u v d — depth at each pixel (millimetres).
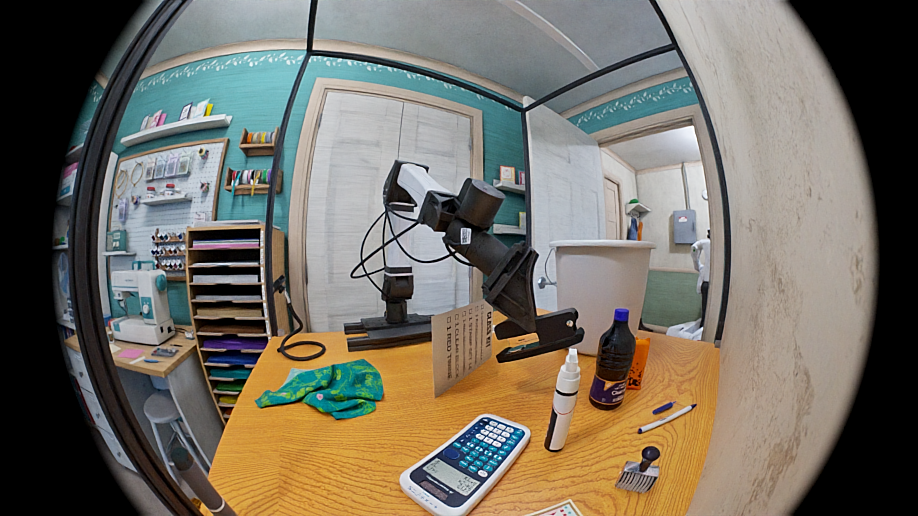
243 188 706
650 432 205
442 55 1153
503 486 175
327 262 1040
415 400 348
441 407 333
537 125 1144
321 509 112
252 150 772
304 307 969
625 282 442
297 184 921
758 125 65
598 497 133
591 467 180
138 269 301
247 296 589
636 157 2393
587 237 1422
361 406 306
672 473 121
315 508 110
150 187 379
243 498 75
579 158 1383
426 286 1305
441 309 1363
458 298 1409
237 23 381
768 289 88
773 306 72
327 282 1041
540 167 1152
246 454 136
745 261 192
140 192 353
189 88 435
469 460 202
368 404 305
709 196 870
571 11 683
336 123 998
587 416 281
